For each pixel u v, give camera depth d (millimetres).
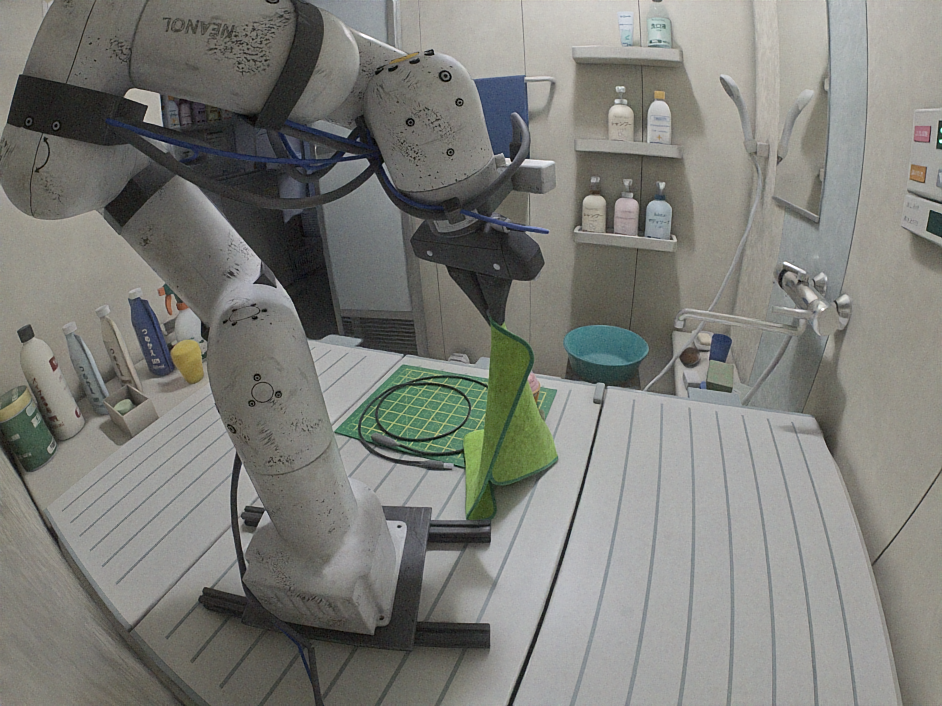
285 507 289
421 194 275
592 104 1222
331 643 329
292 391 256
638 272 1437
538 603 369
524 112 1255
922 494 266
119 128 145
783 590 325
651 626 328
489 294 375
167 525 442
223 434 625
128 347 888
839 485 431
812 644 259
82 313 743
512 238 314
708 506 452
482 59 1270
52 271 646
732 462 513
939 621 177
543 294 1621
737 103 909
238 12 150
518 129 330
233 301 281
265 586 288
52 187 134
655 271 1410
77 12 101
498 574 404
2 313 533
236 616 339
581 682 288
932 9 187
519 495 505
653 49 975
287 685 282
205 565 396
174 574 376
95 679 121
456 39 1260
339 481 318
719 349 1203
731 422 589
